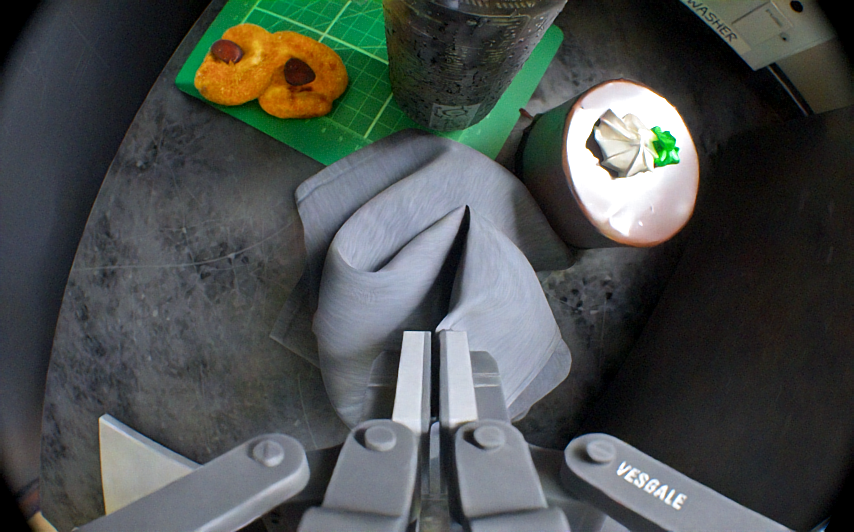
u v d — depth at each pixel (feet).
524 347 0.515
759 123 0.699
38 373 0.776
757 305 0.452
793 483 0.255
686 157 0.506
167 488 0.171
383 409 0.275
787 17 0.388
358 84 0.655
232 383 0.690
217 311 0.679
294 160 0.667
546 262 0.658
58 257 0.738
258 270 0.678
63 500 0.693
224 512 0.164
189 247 0.669
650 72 0.681
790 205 0.451
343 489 0.188
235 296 0.679
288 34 0.597
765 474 0.300
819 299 0.339
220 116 0.654
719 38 0.639
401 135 0.660
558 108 0.561
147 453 0.657
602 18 0.669
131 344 0.675
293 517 0.200
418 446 0.242
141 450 0.656
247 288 0.679
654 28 0.674
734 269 0.535
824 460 0.231
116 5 0.511
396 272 0.425
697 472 0.402
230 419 0.694
